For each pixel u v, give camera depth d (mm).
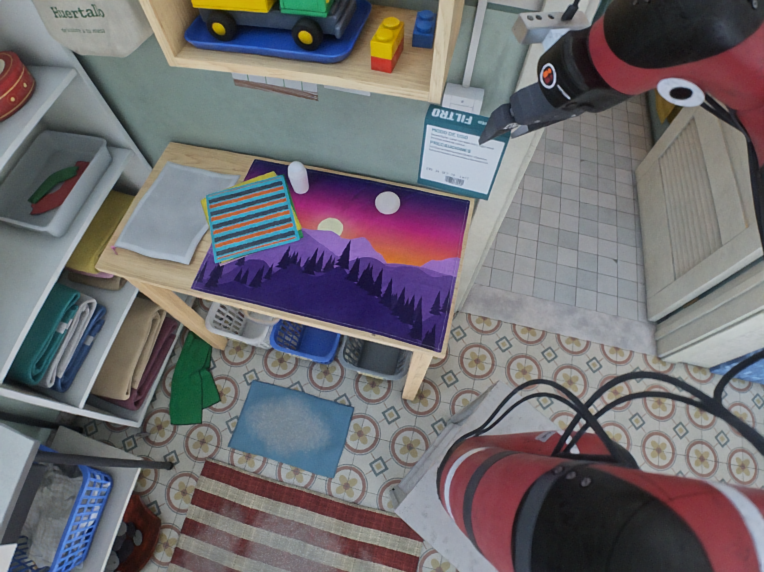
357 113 926
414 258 1003
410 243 1021
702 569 150
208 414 1609
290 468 1525
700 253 1480
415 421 1602
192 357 1700
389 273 986
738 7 244
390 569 1372
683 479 202
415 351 922
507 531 267
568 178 2119
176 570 1355
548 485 242
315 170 1121
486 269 1887
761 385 1639
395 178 1104
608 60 338
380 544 1410
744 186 1282
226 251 1002
